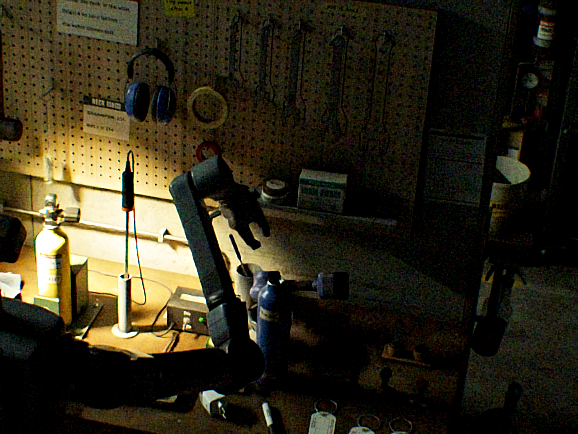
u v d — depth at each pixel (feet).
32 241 11.953
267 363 10.252
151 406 10.105
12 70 11.014
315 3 10.062
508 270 12.526
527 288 17.097
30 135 11.290
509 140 18.831
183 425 9.933
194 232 9.553
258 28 10.280
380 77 10.233
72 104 11.035
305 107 10.517
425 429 10.045
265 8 10.183
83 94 10.961
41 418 8.353
